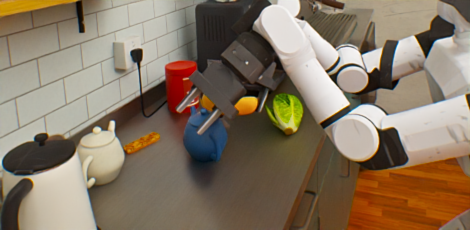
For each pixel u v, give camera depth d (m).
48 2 0.753
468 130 0.622
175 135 1.209
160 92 1.504
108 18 1.246
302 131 1.191
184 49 1.679
